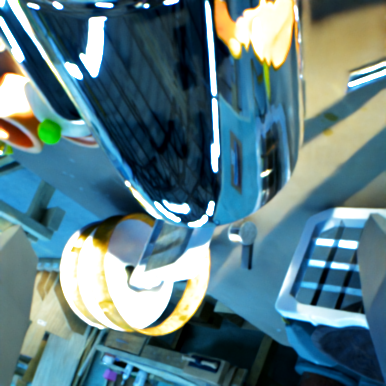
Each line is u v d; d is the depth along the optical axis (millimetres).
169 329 551
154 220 558
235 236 456
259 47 153
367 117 275
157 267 457
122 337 3468
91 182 526
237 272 630
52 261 4869
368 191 343
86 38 139
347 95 265
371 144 295
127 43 138
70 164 501
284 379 3306
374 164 312
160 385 4213
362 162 315
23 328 91
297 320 708
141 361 3197
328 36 233
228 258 591
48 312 4813
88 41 140
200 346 4039
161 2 126
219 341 3901
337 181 346
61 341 5487
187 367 2683
